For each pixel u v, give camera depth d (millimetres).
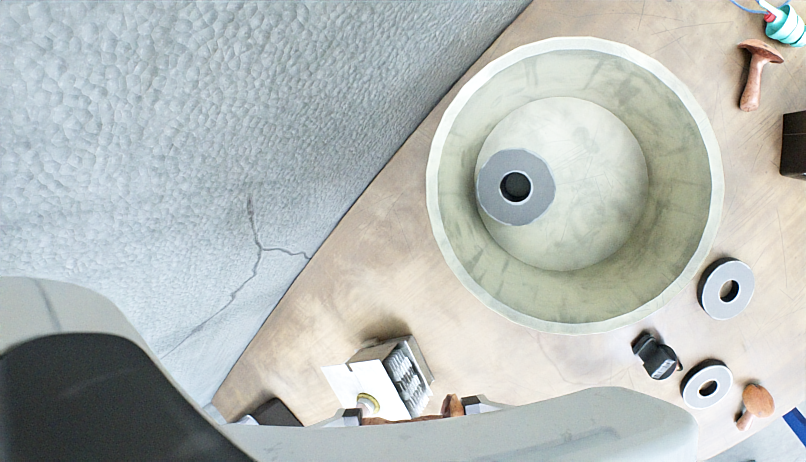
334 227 333
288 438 103
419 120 257
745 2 104
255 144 137
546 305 182
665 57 155
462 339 289
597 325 151
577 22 178
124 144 79
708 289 167
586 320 157
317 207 256
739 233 155
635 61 112
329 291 352
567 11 179
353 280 331
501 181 192
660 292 132
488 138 231
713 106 146
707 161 107
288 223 238
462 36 181
